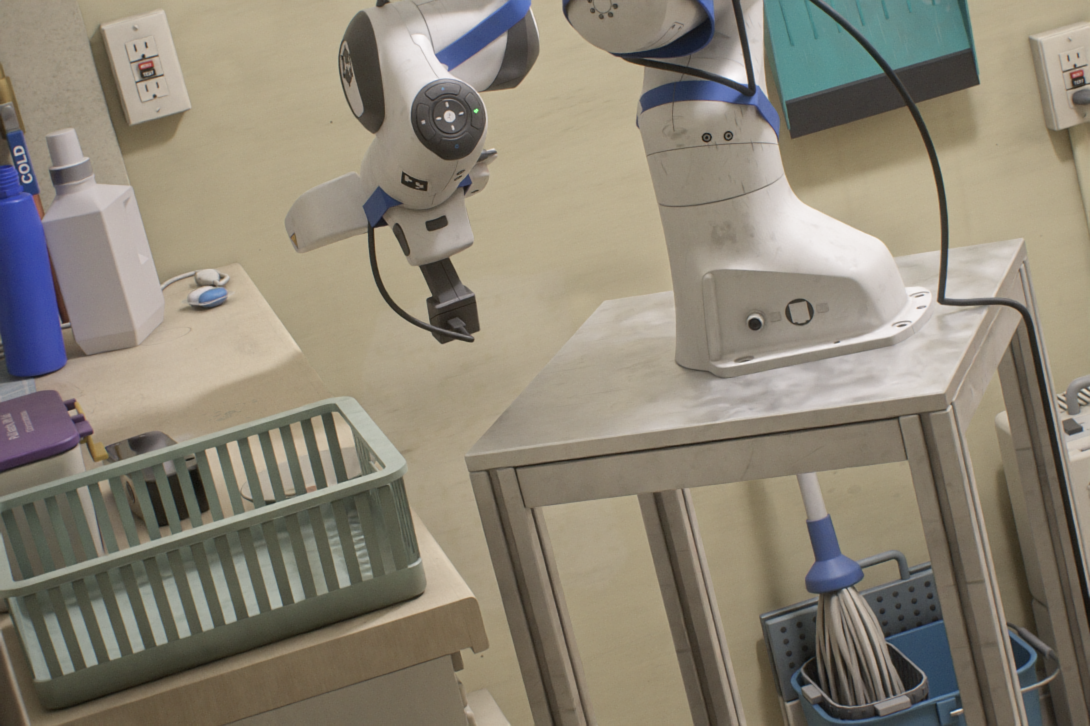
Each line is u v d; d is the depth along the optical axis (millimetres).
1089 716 2752
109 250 3119
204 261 3434
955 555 2332
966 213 3635
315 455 2374
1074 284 3687
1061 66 3581
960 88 3535
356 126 3441
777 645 3634
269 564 2321
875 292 2448
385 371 3511
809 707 3540
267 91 3408
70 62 3336
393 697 2151
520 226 3510
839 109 3506
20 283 3094
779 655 3638
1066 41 3577
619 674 3660
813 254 2449
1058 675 3684
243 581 2296
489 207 3497
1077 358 3710
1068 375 3712
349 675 2140
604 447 2384
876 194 3603
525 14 2684
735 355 2473
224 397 2861
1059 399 3631
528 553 2436
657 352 2579
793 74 3494
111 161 3370
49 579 2090
